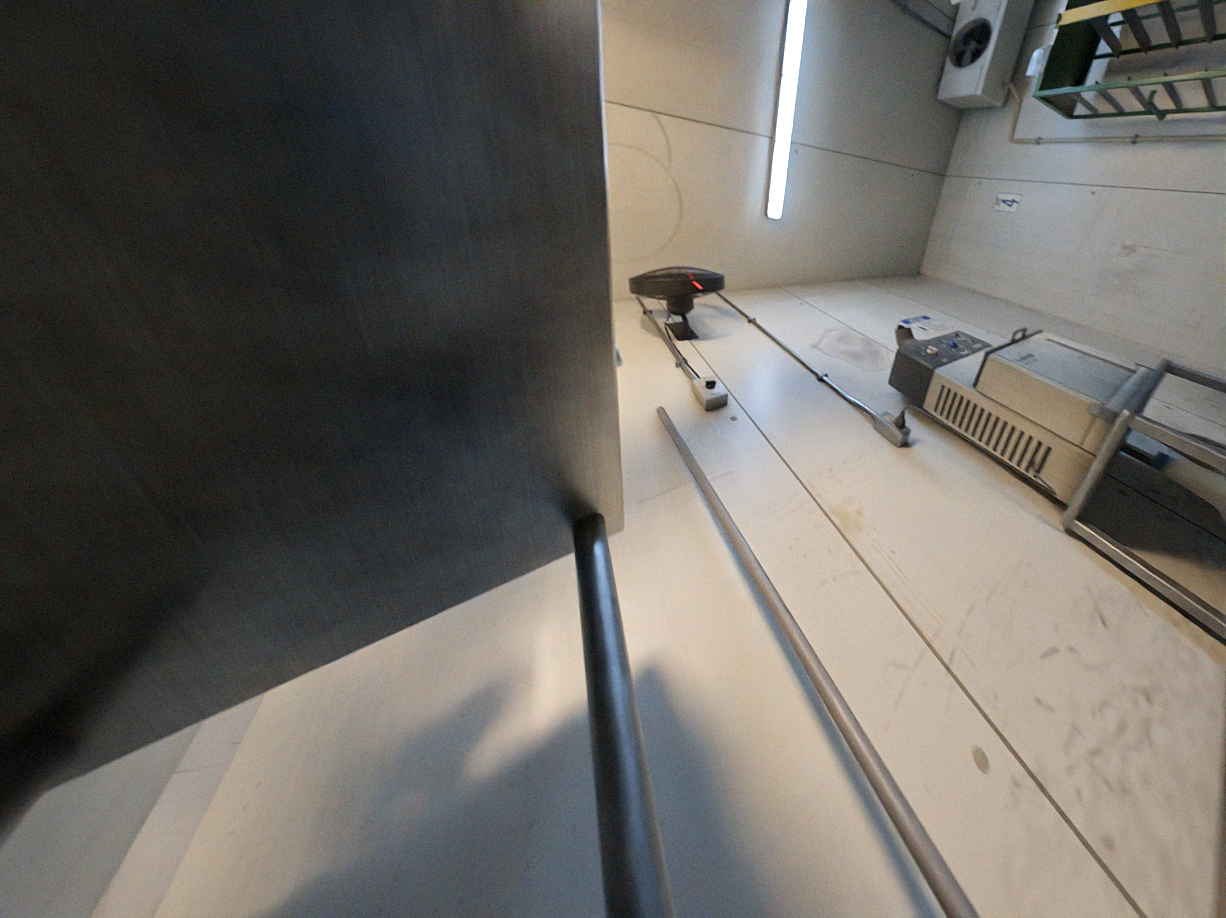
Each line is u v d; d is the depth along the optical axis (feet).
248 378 0.799
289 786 1.288
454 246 0.925
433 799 1.300
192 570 0.854
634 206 5.718
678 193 6.058
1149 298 7.092
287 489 0.902
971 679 1.825
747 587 2.103
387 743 1.406
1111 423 2.545
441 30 0.785
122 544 0.777
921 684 1.781
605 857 0.767
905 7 7.378
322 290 0.817
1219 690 1.913
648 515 2.455
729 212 6.753
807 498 2.752
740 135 6.342
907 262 10.926
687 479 2.780
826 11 6.470
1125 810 1.479
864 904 1.212
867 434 3.571
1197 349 6.620
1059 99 7.021
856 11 6.831
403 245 0.869
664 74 5.311
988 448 3.332
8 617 0.723
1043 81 6.412
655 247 6.154
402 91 0.783
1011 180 8.977
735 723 1.575
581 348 1.211
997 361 3.190
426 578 1.178
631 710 0.971
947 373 3.669
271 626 0.981
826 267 8.871
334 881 1.137
